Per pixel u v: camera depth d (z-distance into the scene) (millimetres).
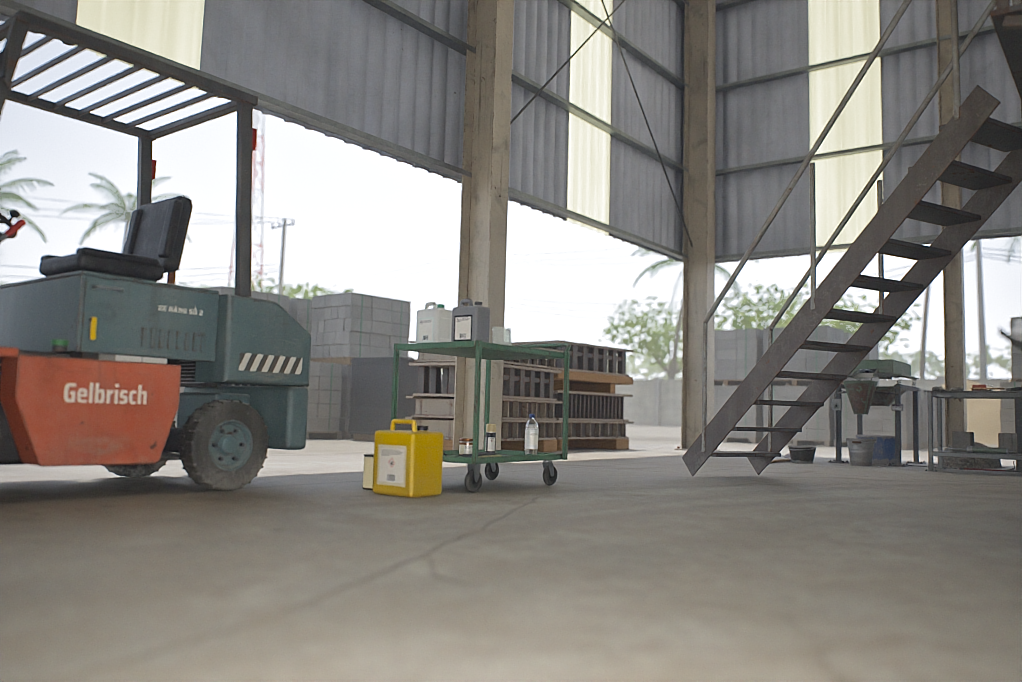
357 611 1794
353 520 3256
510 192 8333
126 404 3775
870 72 10586
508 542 2818
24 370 3429
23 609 1706
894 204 4831
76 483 4336
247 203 4335
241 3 6010
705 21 11667
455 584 2107
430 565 2357
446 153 7786
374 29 7068
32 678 1284
